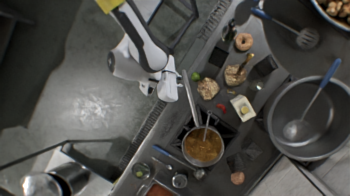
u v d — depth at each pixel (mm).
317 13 920
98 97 1933
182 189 1149
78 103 1962
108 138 2035
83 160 2119
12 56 1887
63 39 1816
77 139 2061
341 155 912
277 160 1088
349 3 762
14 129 2081
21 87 1959
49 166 2033
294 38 961
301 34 951
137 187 1230
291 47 972
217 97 1057
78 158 2117
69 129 2039
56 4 1745
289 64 992
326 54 969
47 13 1769
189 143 1028
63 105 1977
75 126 2026
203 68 1025
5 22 1601
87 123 2009
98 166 2125
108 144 2052
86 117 1993
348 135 849
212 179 1181
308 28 940
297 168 891
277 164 1063
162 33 1747
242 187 1182
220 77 1030
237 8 945
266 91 1033
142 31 513
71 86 1923
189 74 1037
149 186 1086
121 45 608
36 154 1698
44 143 2099
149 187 1087
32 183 1795
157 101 1904
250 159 1133
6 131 2093
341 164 881
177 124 1110
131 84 1879
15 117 2045
